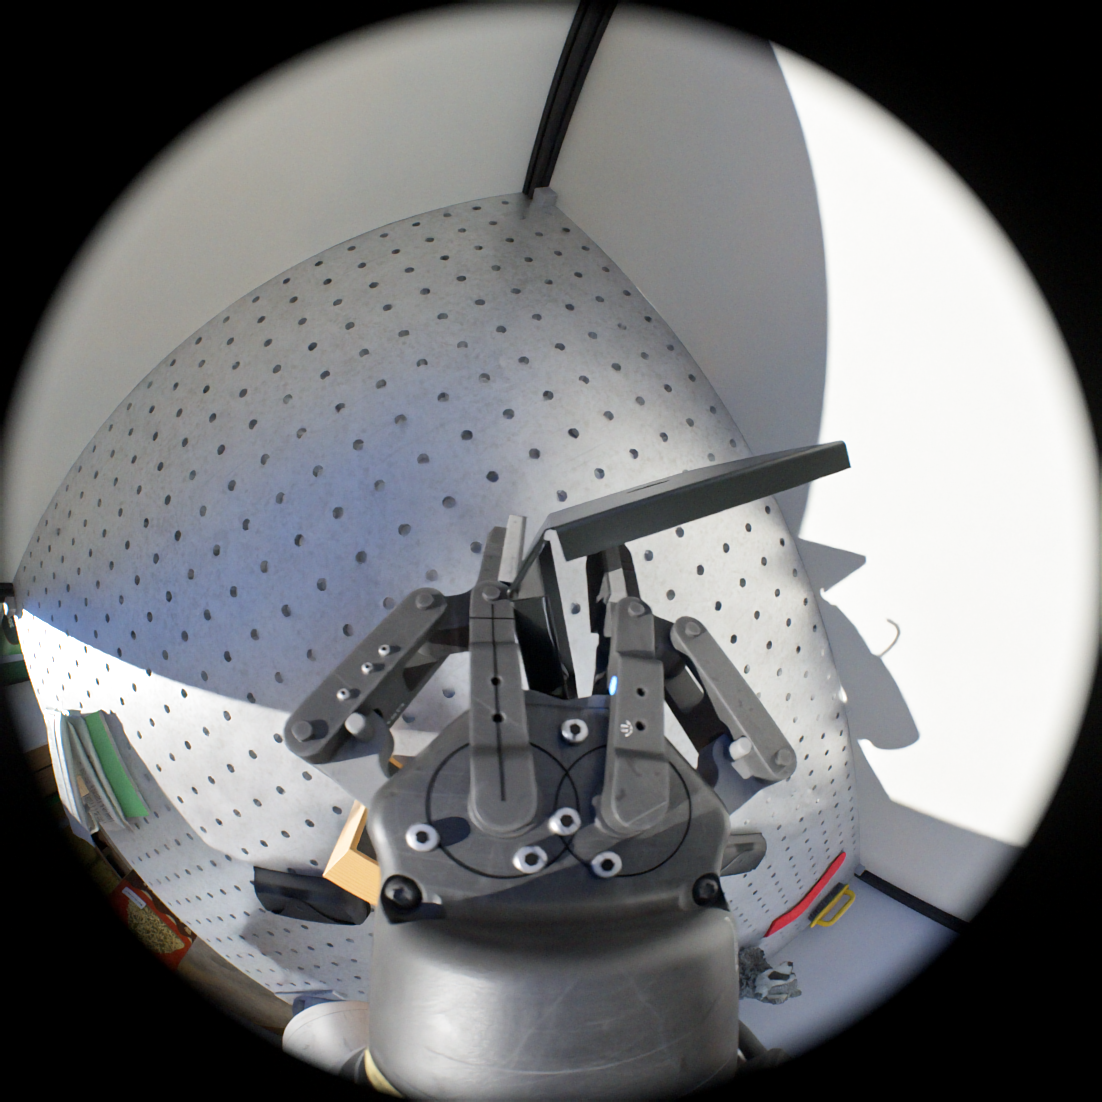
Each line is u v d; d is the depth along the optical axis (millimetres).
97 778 142
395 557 317
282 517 292
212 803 234
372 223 311
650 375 393
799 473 92
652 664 85
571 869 52
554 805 62
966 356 115
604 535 96
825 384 270
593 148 257
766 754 73
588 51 110
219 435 274
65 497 183
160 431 248
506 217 369
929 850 257
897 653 318
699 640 99
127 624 224
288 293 295
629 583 121
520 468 349
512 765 60
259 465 287
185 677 247
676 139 183
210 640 261
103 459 214
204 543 266
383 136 180
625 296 397
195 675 251
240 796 248
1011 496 121
